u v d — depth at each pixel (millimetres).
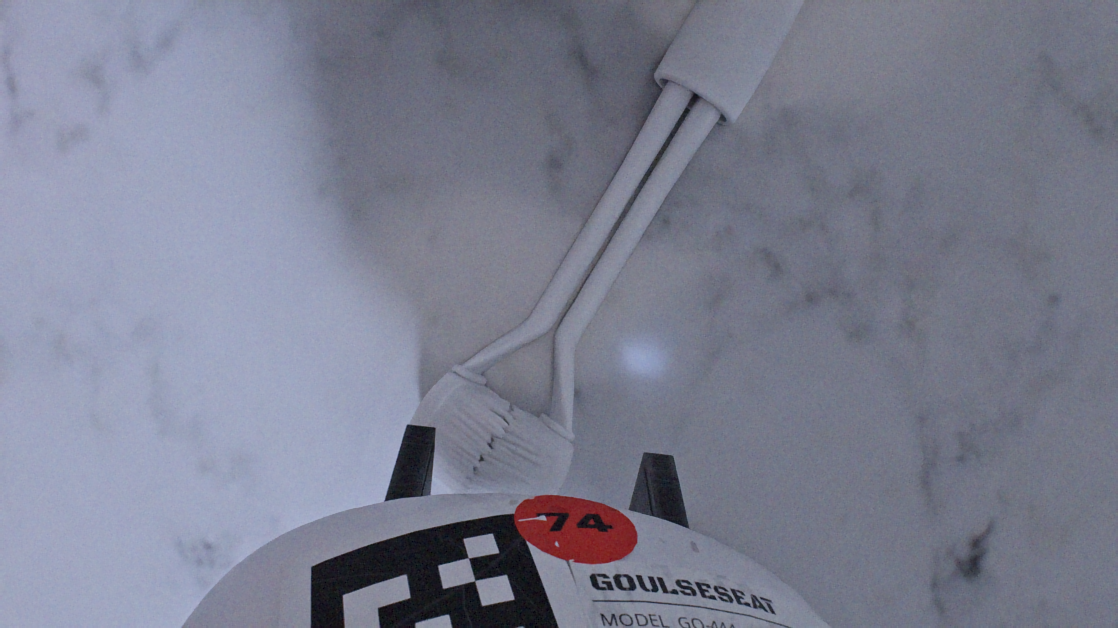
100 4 146
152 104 146
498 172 151
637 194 153
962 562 157
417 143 150
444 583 60
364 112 149
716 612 63
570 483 151
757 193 155
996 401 158
